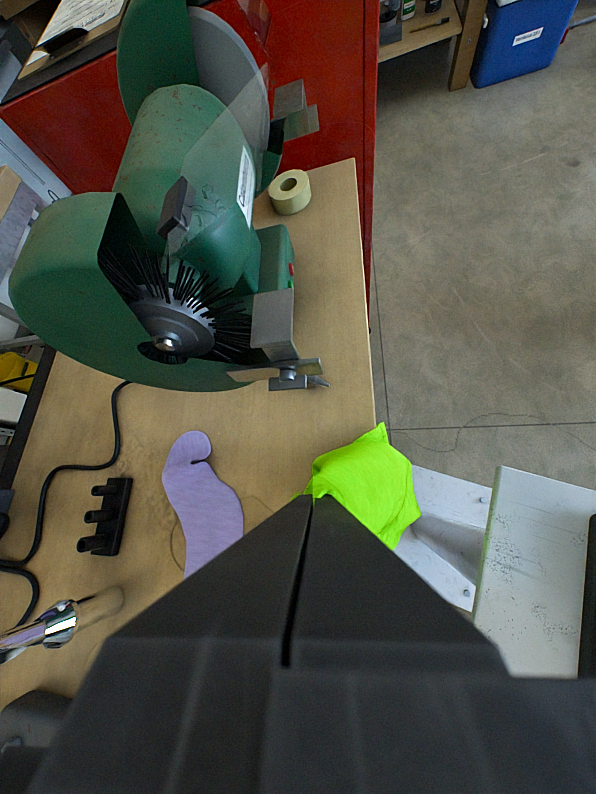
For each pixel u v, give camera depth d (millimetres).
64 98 443
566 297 1060
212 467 351
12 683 331
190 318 207
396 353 1170
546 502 256
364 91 429
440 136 1493
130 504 365
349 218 422
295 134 358
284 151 506
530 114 1380
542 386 986
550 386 979
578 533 243
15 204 478
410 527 946
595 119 1272
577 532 243
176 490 350
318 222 437
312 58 397
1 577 383
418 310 1205
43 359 576
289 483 318
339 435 320
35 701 297
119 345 212
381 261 1338
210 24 256
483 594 247
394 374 1143
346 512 79
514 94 1448
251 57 282
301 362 227
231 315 259
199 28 258
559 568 239
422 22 1462
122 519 355
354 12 358
